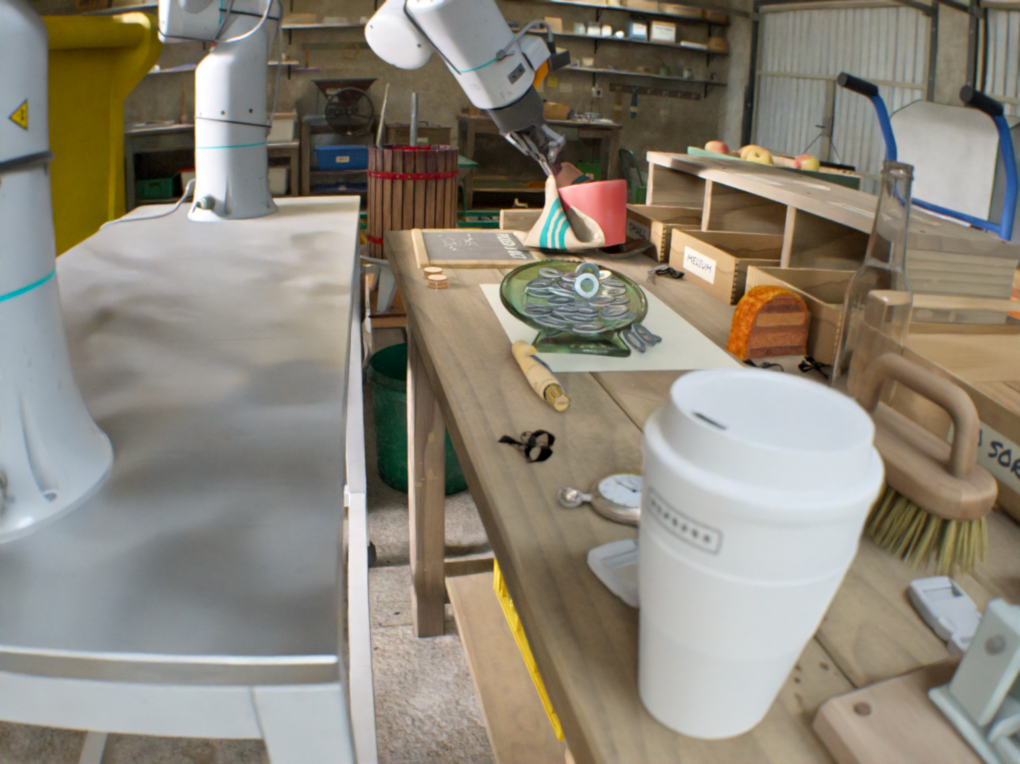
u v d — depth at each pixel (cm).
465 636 128.3
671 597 26.0
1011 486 43.8
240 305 71.3
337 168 596.6
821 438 23.5
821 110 543.7
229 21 104.3
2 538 32.3
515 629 126.7
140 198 559.0
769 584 23.6
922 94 425.2
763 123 631.3
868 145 490.5
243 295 74.6
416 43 91.7
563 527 43.8
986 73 364.0
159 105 577.8
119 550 33.3
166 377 53.7
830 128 530.9
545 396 59.6
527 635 38.3
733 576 23.9
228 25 104.9
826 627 35.3
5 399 32.3
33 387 33.9
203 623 29.2
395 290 255.4
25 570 30.6
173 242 99.5
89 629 27.7
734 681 26.3
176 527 35.7
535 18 623.2
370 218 252.9
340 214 120.0
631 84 666.7
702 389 26.7
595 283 86.4
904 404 55.9
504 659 123.2
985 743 23.7
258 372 55.4
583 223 109.5
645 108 679.1
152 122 551.4
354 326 146.0
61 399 36.4
